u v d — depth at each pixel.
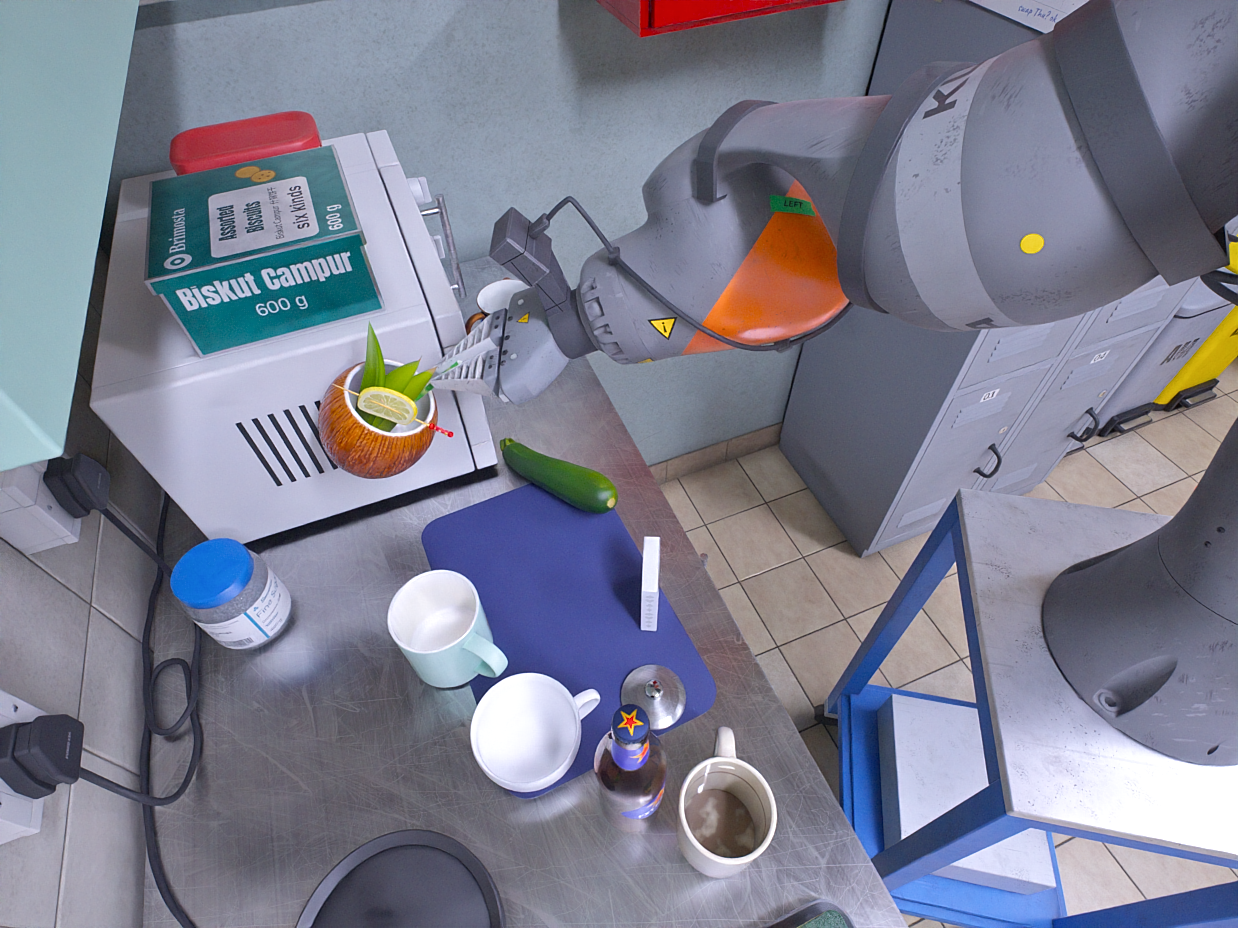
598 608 0.768
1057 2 0.912
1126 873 1.359
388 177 0.880
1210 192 0.279
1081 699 0.720
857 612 1.738
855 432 1.676
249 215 0.645
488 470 0.905
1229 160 0.271
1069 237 0.291
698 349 0.525
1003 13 0.988
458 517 0.854
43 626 0.608
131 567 0.791
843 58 1.233
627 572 0.796
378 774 0.663
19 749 0.451
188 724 0.699
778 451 2.090
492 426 0.956
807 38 1.178
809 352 1.762
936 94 0.331
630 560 0.807
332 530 0.850
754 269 0.460
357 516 0.862
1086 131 0.273
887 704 1.300
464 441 0.839
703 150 0.439
